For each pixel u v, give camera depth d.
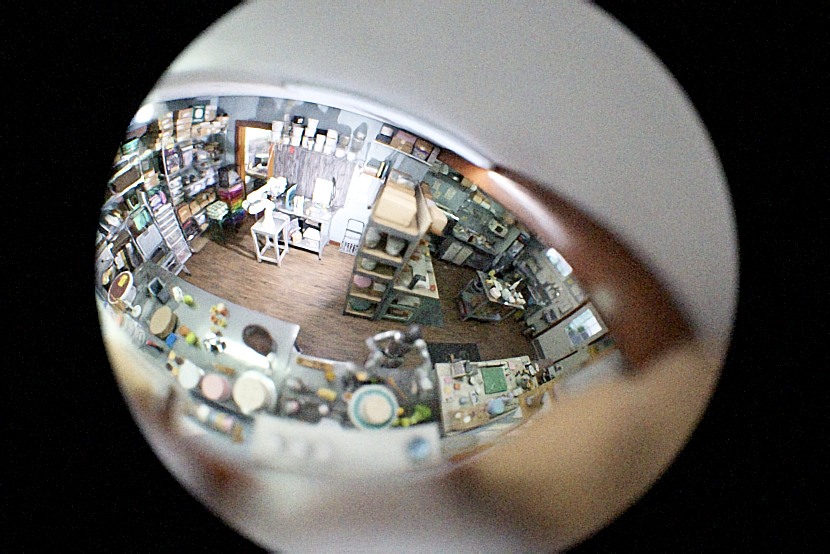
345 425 0.733
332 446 0.364
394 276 1.833
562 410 0.155
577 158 0.161
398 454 0.432
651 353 0.104
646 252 0.141
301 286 2.167
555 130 0.143
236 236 1.958
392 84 0.277
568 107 0.084
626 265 0.205
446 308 3.317
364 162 2.021
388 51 0.123
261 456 0.194
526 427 0.156
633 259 0.187
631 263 0.193
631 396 0.057
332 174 2.144
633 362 0.135
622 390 0.088
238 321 0.784
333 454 0.340
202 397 0.392
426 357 1.200
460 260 4.486
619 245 0.224
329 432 0.402
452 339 2.812
